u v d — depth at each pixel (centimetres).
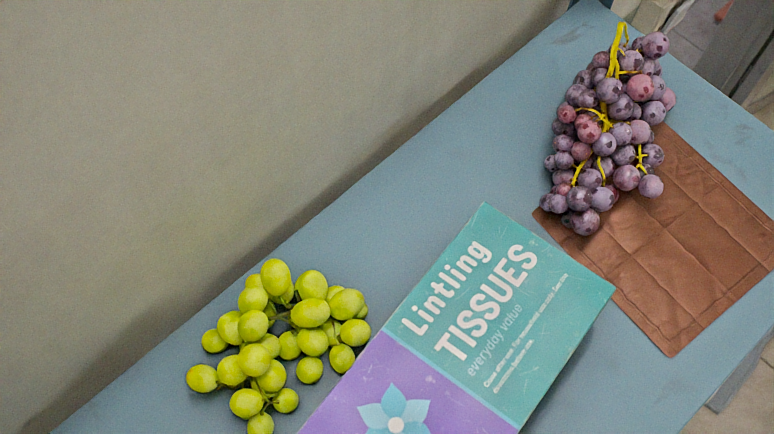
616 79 64.5
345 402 53.3
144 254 55.4
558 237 67.0
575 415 60.8
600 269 65.8
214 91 48.2
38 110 38.8
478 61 75.3
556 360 54.9
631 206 68.4
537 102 72.9
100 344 59.8
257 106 52.8
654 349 63.1
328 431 52.5
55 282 49.9
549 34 76.3
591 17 77.2
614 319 64.1
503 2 70.1
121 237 51.8
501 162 70.1
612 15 77.4
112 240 51.3
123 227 51.2
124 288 56.7
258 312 57.5
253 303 58.4
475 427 52.8
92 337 58.2
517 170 69.8
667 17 103.7
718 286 65.4
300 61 52.8
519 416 53.2
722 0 262.5
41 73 37.3
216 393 61.0
